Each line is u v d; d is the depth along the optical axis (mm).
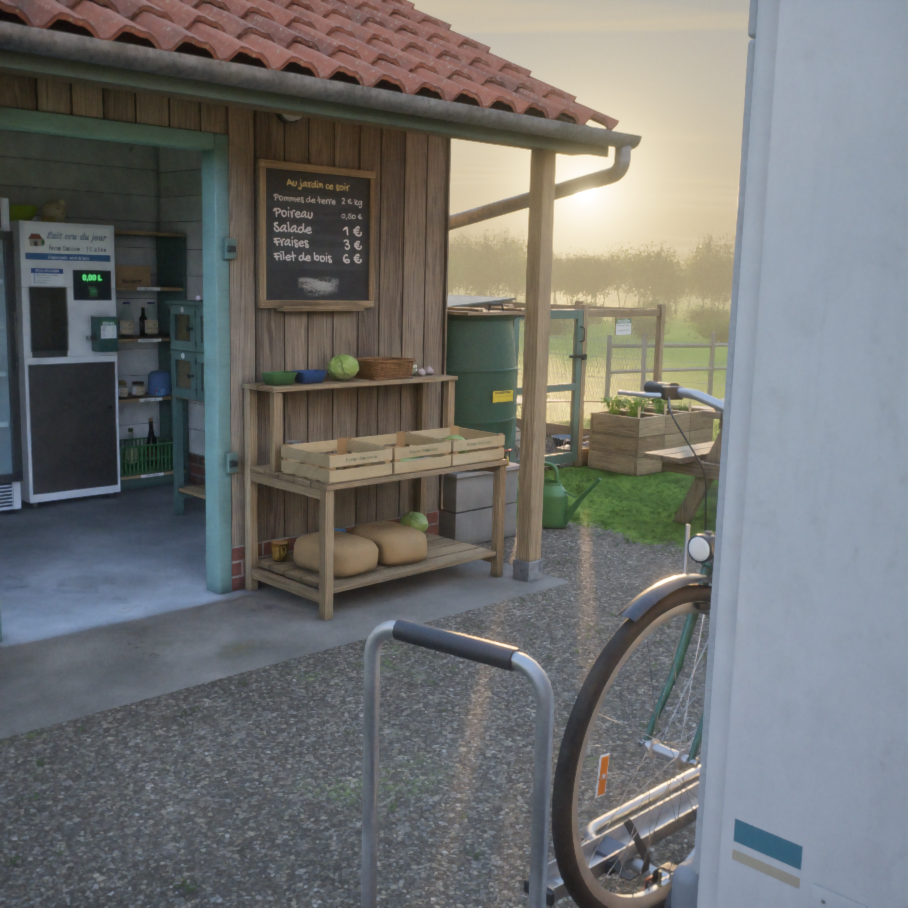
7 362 6400
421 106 4185
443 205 5683
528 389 5259
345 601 4977
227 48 3705
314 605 4906
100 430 6923
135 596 4973
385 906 2594
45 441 6681
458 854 2835
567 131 4788
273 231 4962
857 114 1328
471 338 5869
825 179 1365
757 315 1451
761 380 1456
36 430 6632
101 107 4333
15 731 3505
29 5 3335
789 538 1449
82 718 3628
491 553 5391
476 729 3619
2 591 4998
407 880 2708
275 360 5079
